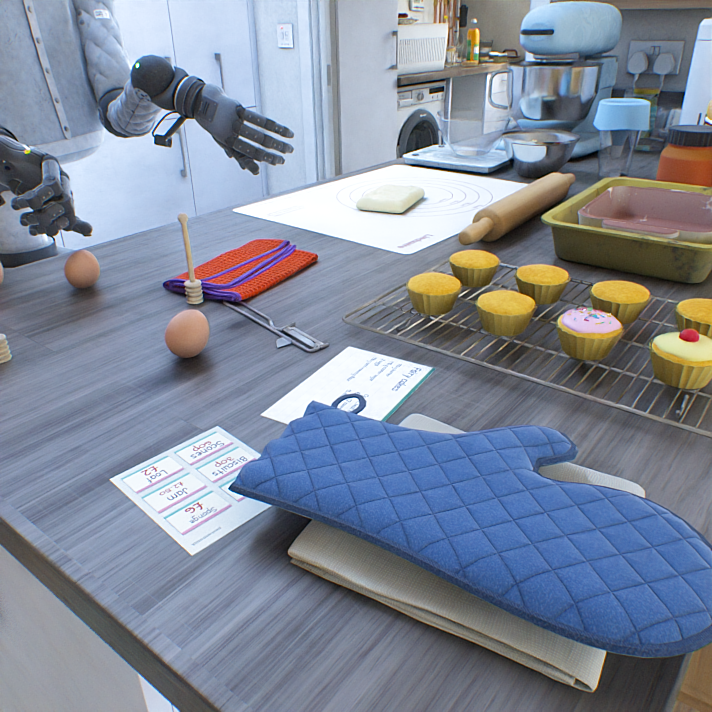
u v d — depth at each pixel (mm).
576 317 611
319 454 442
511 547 361
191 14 2481
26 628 604
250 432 542
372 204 1131
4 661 747
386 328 717
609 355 653
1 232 1289
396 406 573
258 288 808
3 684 815
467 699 328
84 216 2367
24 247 1310
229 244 992
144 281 857
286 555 417
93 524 446
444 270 877
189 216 2736
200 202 2761
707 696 598
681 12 1776
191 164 2671
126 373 635
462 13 4672
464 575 353
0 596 623
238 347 682
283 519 447
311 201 1210
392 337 667
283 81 2747
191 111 1022
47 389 610
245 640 361
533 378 583
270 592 391
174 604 384
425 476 420
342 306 774
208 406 579
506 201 996
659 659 346
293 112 2776
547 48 1414
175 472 494
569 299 782
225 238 1019
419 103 3899
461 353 628
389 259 920
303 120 2739
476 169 1398
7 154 767
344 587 393
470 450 440
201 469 497
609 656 348
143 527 442
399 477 420
